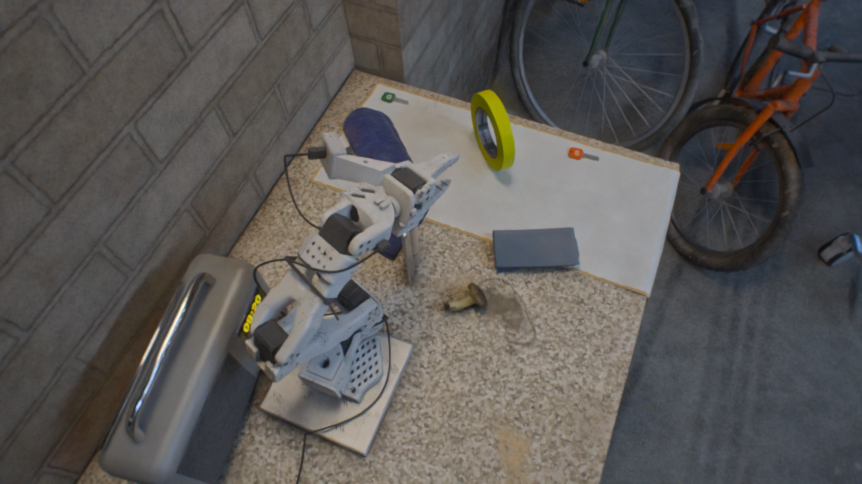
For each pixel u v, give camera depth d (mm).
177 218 713
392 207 562
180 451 566
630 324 770
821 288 1762
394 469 685
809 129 2085
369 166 567
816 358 1651
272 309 561
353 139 932
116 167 592
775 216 1516
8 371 547
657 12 2433
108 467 552
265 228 864
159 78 608
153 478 547
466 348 759
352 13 936
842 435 1540
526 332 768
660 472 1507
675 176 888
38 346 572
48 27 472
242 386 676
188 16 617
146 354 598
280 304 558
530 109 2089
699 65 1623
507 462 685
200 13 633
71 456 670
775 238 1510
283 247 846
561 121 2136
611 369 739
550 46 2342
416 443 699
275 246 847
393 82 1012
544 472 678
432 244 842
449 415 715
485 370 743
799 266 1803
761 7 2434
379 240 549
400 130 954
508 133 808
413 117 968
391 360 735
